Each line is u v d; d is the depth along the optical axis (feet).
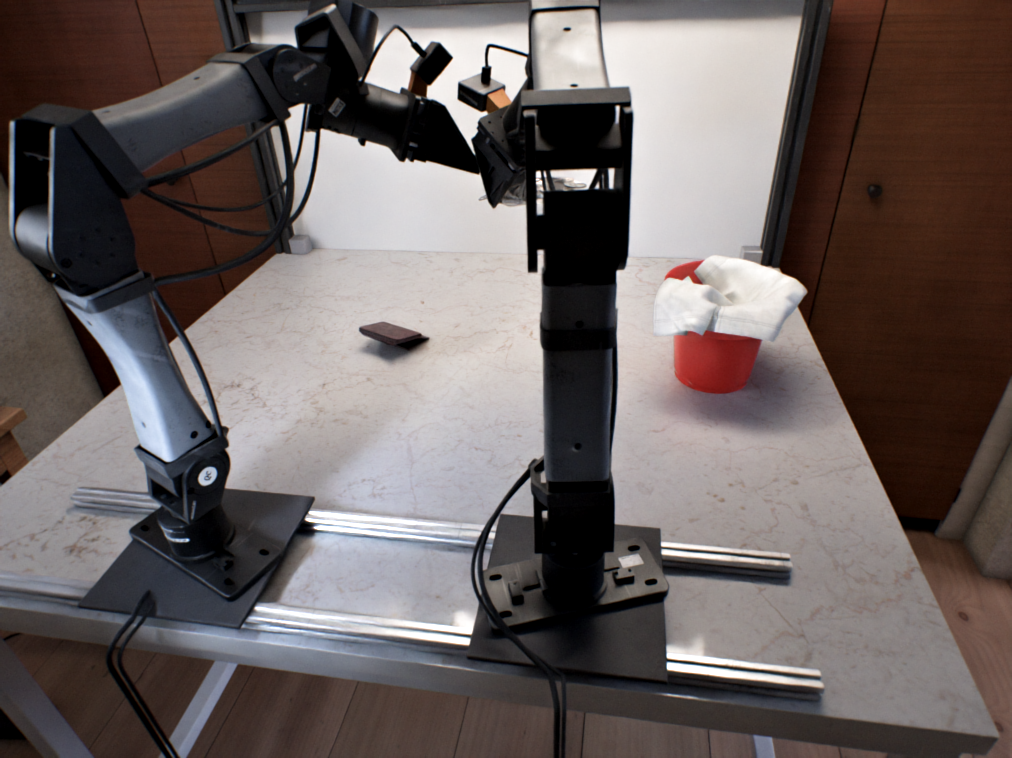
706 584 2.300
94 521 2.686
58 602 2.330
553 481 1.927
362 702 4.996
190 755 4.701
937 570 5.832
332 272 4.799
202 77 1.916
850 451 2.875
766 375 3.415
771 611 2.195
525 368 3.566
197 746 4.754
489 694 2.180
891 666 2.009
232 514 2.570
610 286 1.648
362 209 4.971
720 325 2.912
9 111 5.486
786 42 3.916
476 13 4.106
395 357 3.721
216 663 4.544
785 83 4.037
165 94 1.846
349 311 4.243
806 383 3.337
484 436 3.069
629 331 3.872
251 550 2.363
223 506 2.611
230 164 5.378
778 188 4.261
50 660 5.404
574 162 1.552
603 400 1.843
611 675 1.936
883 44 4.092
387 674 2.155
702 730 4.713
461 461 2.921
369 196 4.903
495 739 4.718
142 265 6.113
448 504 2.692
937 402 5.373
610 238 1.568
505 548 2.367
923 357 5.182
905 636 2.095
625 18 3.987
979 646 5.184
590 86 1.597
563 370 1.801
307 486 2.819
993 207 4.488
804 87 3.942
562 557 2.053
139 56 5.019
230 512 2.580
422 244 5.050
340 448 3.034
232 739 4.789
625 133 1.479
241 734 4.819
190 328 4.127
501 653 2.008
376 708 4.951
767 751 3.900
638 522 2.565
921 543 6.102
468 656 2.005
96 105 5.310
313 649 2.147
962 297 4.865
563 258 1.602
